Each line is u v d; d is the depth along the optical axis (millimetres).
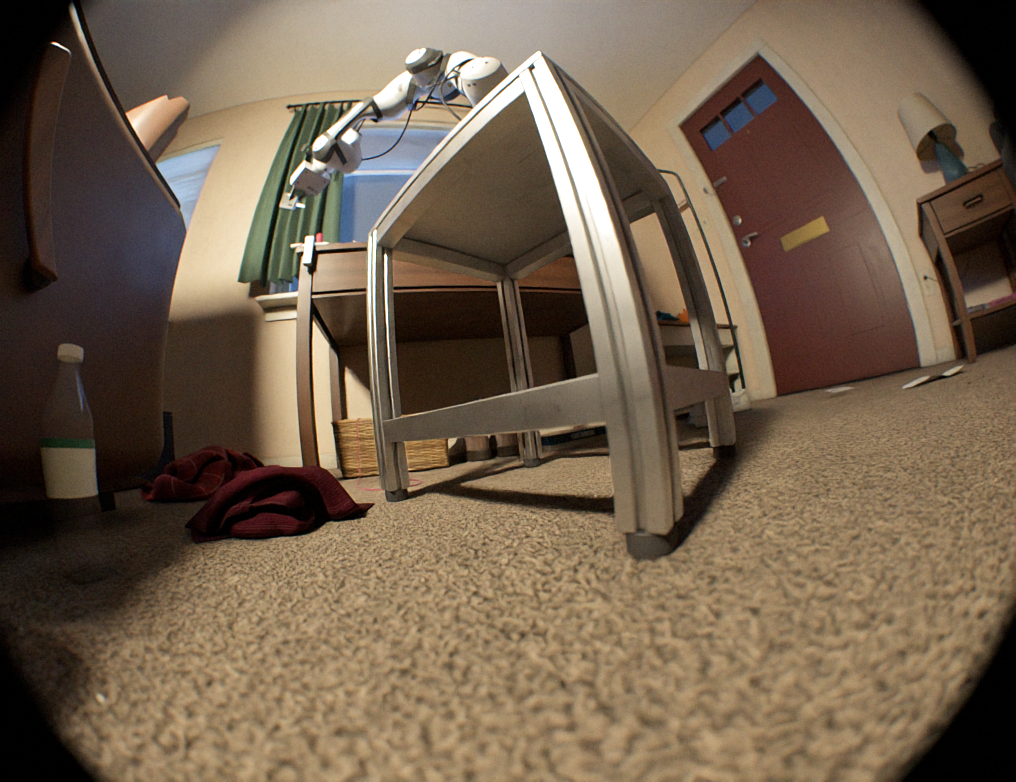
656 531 188
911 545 58
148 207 271
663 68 1459
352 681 94
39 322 91
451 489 584
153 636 71
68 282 132
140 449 291
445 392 1412
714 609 113
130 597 93
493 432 312
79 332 165
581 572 196
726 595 120
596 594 163
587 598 160
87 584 71
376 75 1453
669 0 853
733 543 172
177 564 174
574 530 284
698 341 465
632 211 540
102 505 247
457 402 1421
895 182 493
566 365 1573
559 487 486
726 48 1028
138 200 240
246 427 1109
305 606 159
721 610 109
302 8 751
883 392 477
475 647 126
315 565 232
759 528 177
